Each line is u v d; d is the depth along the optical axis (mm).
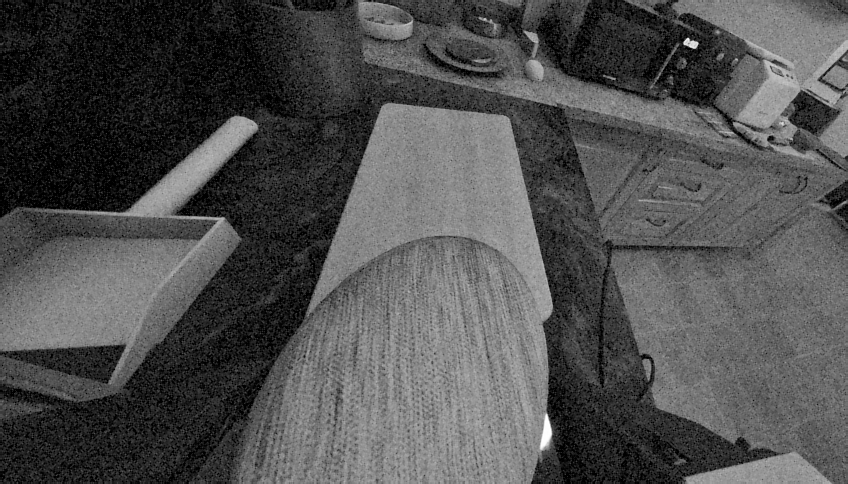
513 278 97
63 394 59
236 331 199
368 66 510
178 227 214
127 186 239
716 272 1616
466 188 358
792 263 1972
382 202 301
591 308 312
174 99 285
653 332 1190
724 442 61
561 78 818
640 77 906
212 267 214
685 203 1217
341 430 56
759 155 1014
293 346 63
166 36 268
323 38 320
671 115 929
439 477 57
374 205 295
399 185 325
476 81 616
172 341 184
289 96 340
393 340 70
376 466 55
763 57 1061
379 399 61
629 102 875
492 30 845
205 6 301
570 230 388
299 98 345
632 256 1475
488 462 62
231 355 190
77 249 197
